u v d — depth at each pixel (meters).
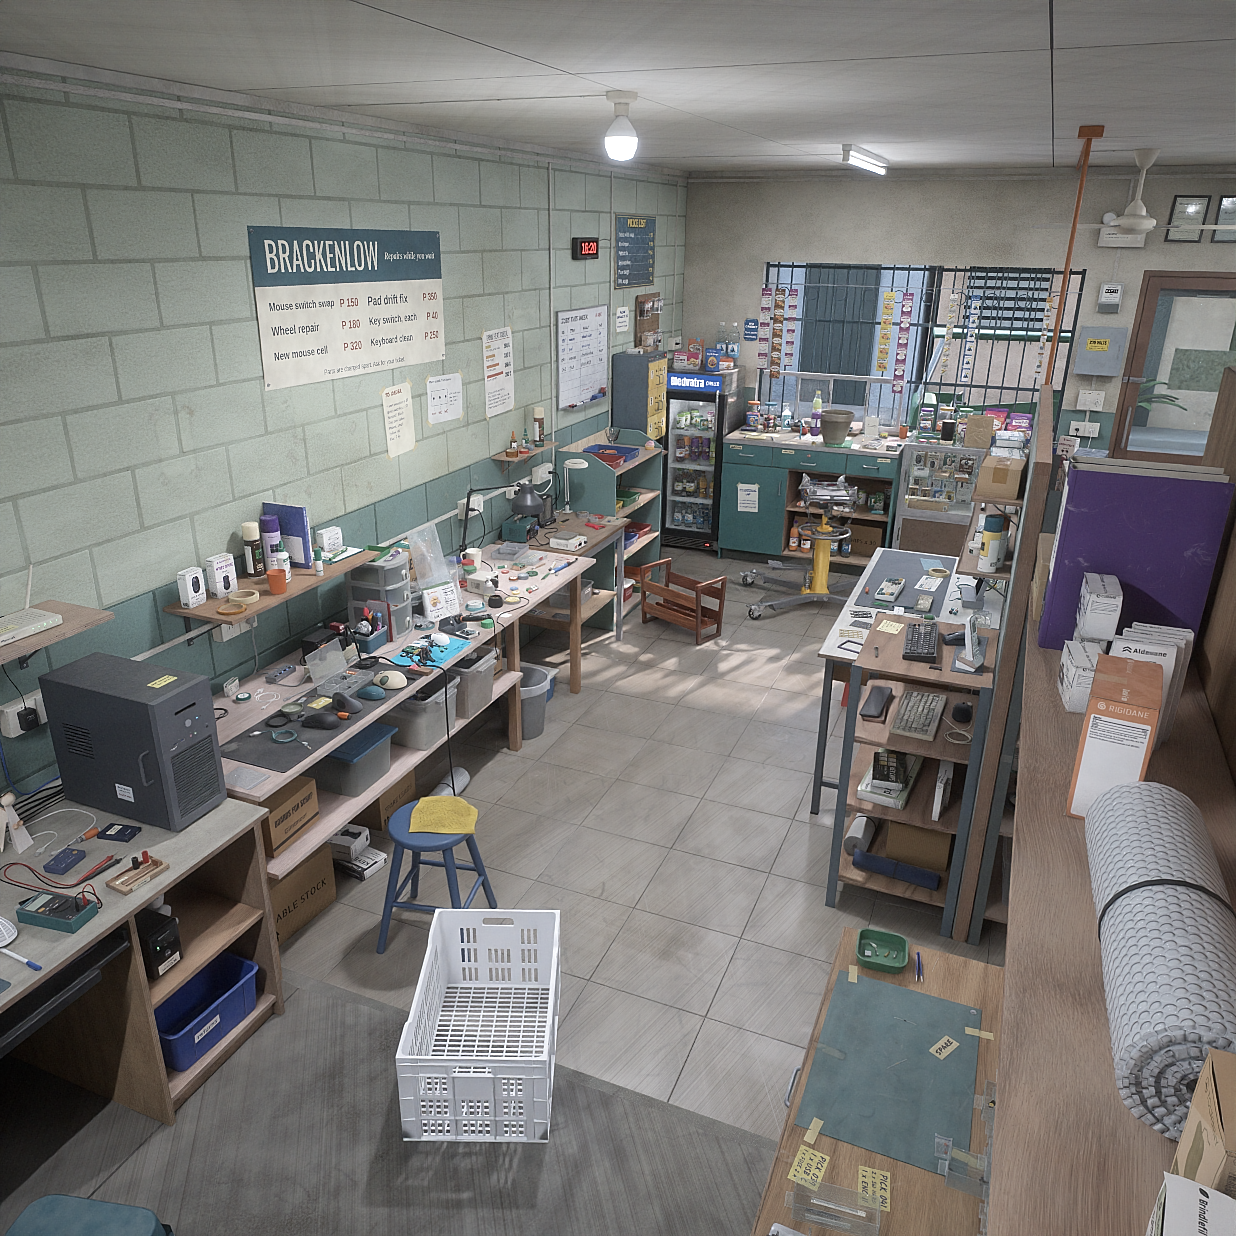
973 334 6.638
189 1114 2.719
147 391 3.031
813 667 5.551
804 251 6.953
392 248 4.041
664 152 5.365
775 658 5.663
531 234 5.107
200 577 3.224
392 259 4.050
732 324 7.324
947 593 4.532
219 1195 2.494
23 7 1.955
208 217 3.145
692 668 5.520
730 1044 2.973
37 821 2.724
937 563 4.927
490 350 4.893
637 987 3.192
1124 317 6.331
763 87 2.895
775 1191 1.646
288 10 1.946
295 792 3.192
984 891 3.315
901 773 3.501
